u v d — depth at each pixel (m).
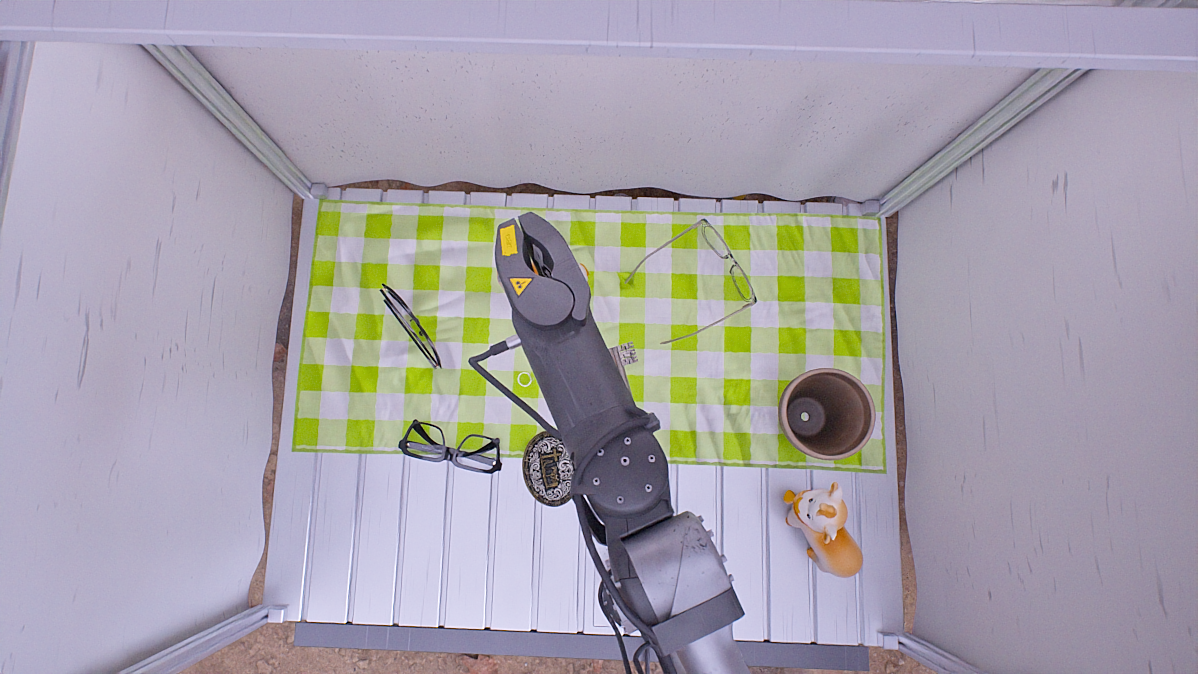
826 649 0.939
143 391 0.693
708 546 0.490
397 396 1.001
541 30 0.461
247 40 0.471
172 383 0.743
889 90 0.736
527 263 0.638
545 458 0.971
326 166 0.989
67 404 0.590
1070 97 0.681
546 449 0.974
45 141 0.558
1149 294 0.575
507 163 0.969
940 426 0.893
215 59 0.725
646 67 0.713
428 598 0.955
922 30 0.457
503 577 0.958
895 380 1.811
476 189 1.915
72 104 0.583
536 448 0.973
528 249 0.675
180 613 0.785
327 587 0.959
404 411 0.997
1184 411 0.541
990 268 0.791
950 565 0.861
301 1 0.467
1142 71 0.594
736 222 1.037
